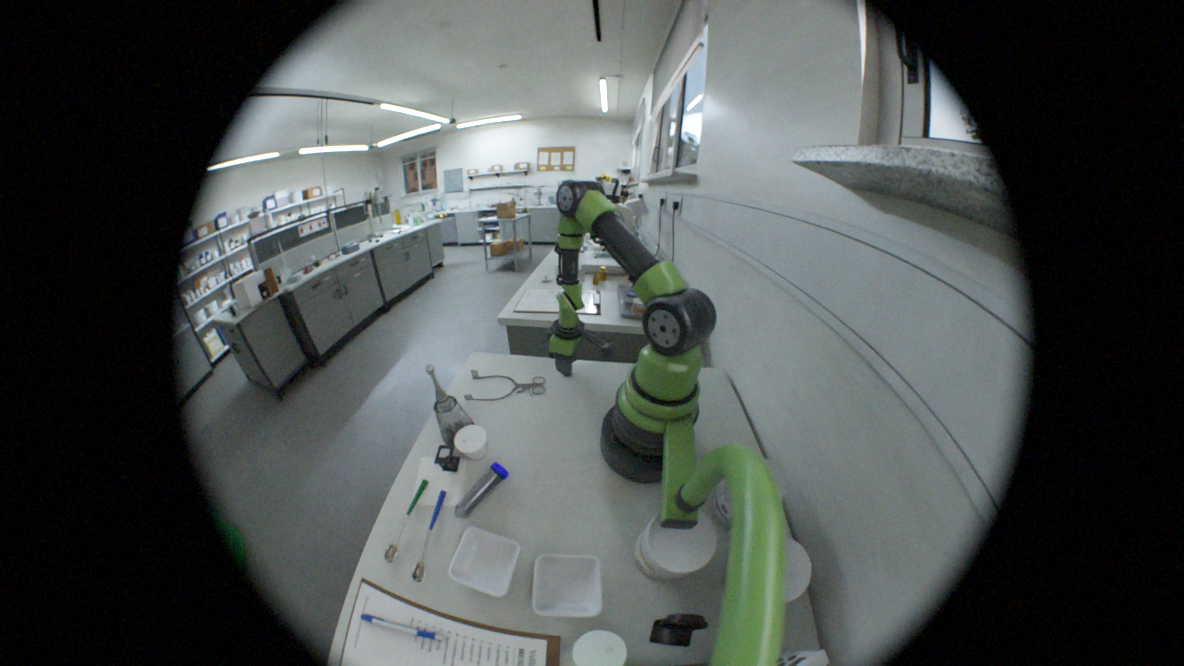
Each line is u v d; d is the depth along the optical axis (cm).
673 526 23.5
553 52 165.3
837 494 24.9
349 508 80.6
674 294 30.6
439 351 208.3
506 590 22.4
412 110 185.6
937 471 10.4
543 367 65.7
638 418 36.4
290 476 75.6
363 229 249.4
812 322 37.3
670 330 29.8
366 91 136.0
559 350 53.9
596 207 34.5
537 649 16.8
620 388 42.5
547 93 289.7
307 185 256.3
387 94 166.6
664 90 128.1
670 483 27.0
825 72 19.3
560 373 64.2
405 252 279.0
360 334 218.6
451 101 259.9
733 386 66.2
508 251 411.3
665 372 32.2
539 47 152.3
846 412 27.4
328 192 302.6
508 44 138.3
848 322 25.3
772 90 35.8
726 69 52.8
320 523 65.1
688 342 28.7
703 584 25.4
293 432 101.2
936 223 11.6
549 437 48.0
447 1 56.8
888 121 14.5
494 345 222.8
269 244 109.6
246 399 98.9
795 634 15.0
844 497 23.4
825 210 31.4
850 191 24.7
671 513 23.8
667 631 19.7
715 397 59.8
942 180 6.4
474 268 405.2
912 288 14.8
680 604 23.1
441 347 213.5
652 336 32.4
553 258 149.5
